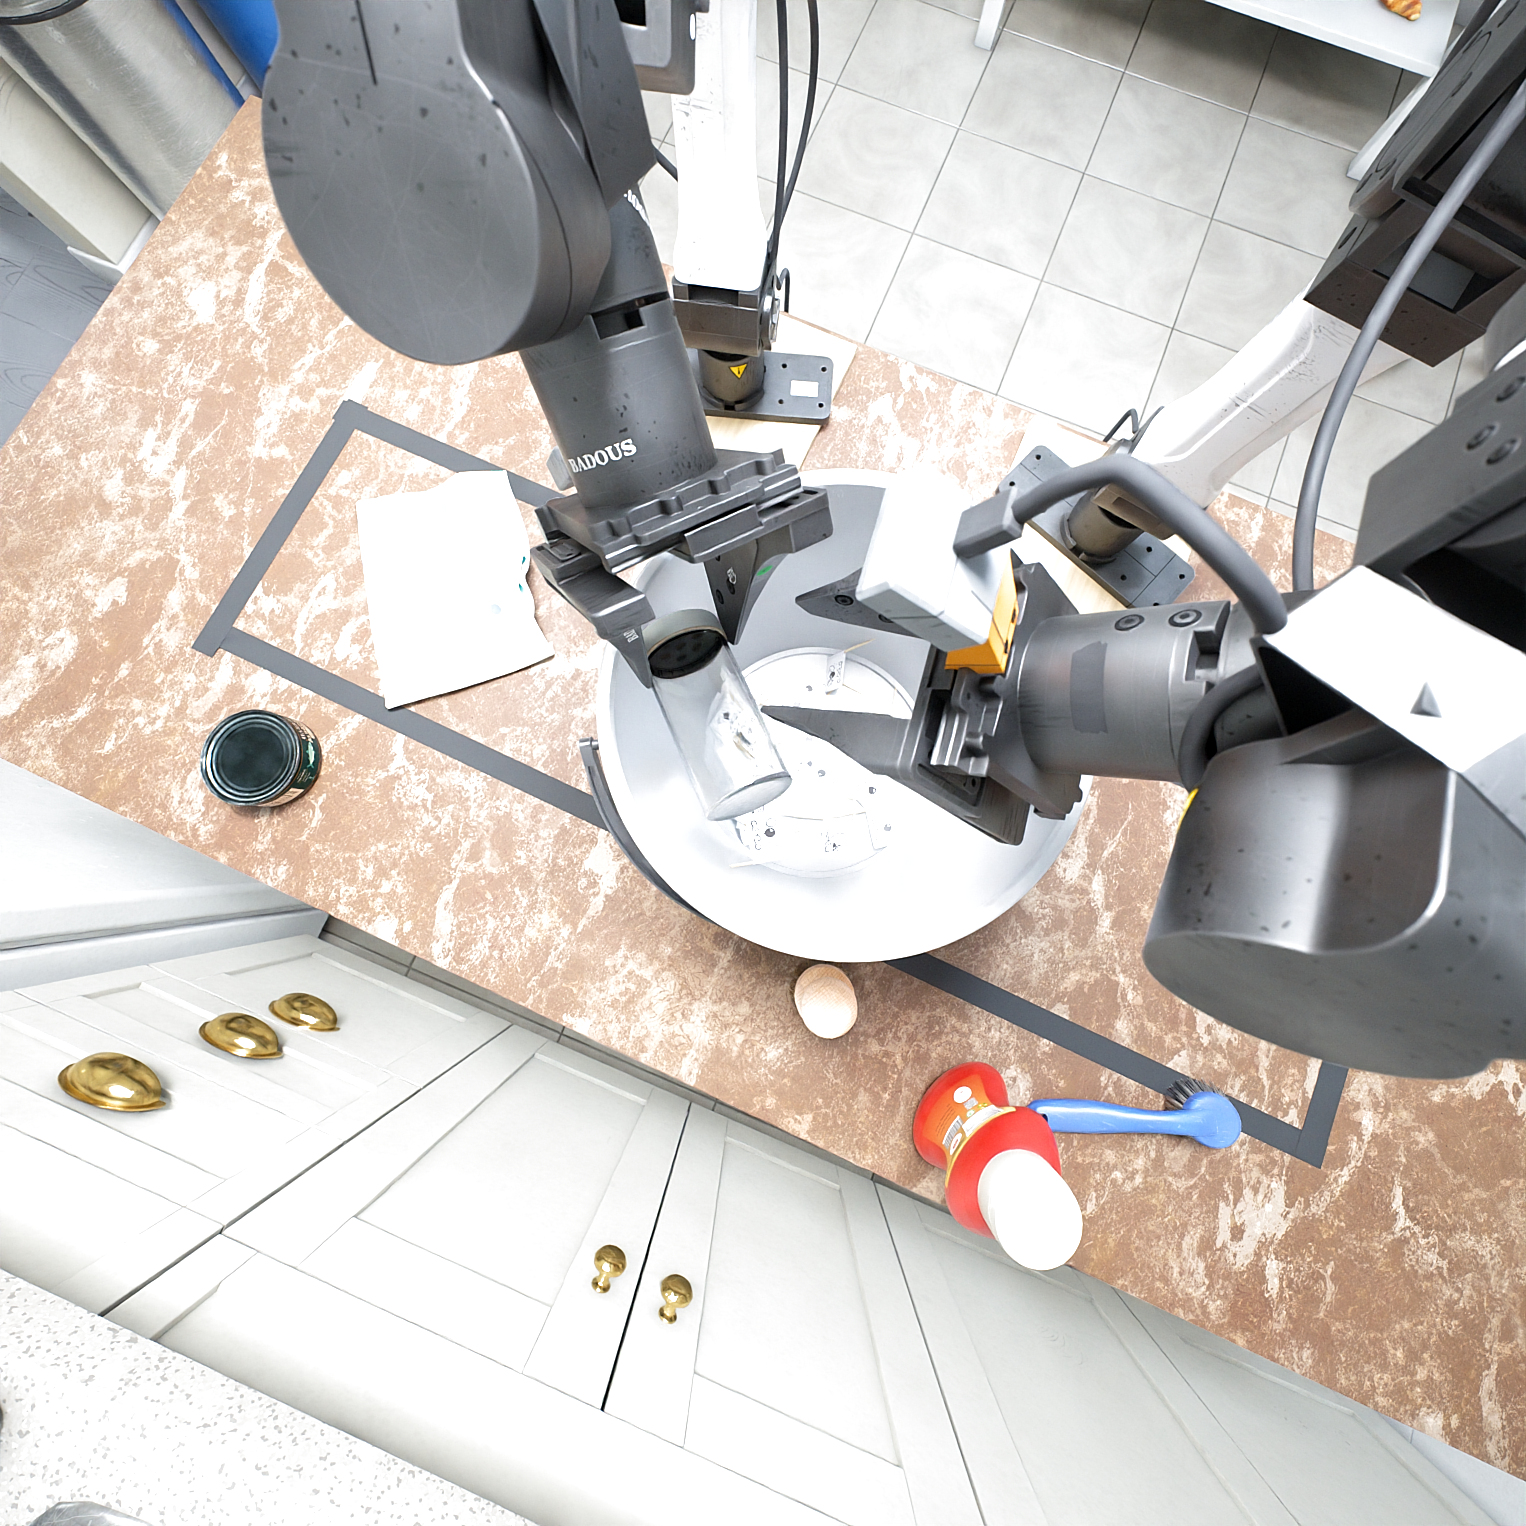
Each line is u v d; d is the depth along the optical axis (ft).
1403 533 0.402
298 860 1.850
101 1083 1.966
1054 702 0.662
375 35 0.379
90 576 1.971
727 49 1.150
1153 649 0.598
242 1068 2.370
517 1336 1.756
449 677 1.898
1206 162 5.121
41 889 2.410
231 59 4.681
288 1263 1.697
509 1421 1.537
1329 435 0.744
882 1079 1.783
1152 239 5.004
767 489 0.754
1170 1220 1.739
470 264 0.446
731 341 1.673
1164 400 4.789
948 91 5.188
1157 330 4.880
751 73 1.236
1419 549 0.397
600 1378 1.733
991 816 0.821
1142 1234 1.733
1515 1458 1.665
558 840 1.870
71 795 3.492
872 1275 2.709
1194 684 0.567
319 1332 1.560
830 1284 2.578
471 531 1.981
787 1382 2.010
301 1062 2.590
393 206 0.429
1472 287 0.864
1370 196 0.805
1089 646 0.645
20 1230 1.526
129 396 2.065
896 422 2.093
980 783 0.768
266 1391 1.407
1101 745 0.645
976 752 0.663
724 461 0.795
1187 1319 1.703
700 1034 1.794
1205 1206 1.746
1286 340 1.043
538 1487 1.440
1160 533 1.631
